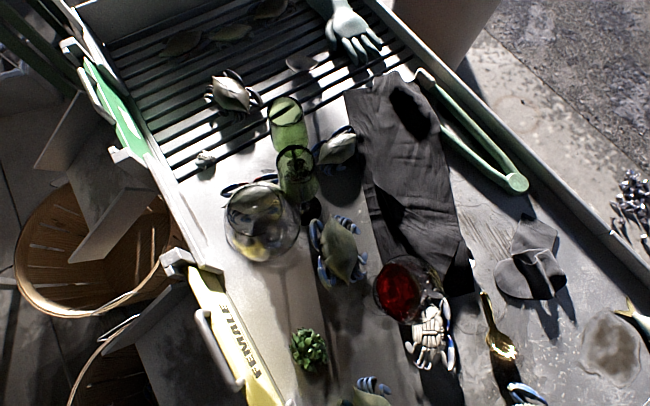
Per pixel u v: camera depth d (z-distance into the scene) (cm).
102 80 63.1
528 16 206.7
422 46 75.8
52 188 155.3
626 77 189.1
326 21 81.2
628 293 58.5
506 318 56.5
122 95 72.9
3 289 131.4
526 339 55.3
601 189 161.1
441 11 123.8
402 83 71.4
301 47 80.2
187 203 62.2
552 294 57.1
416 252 59.1
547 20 205.7
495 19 205.0
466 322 56.1
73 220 102.5
